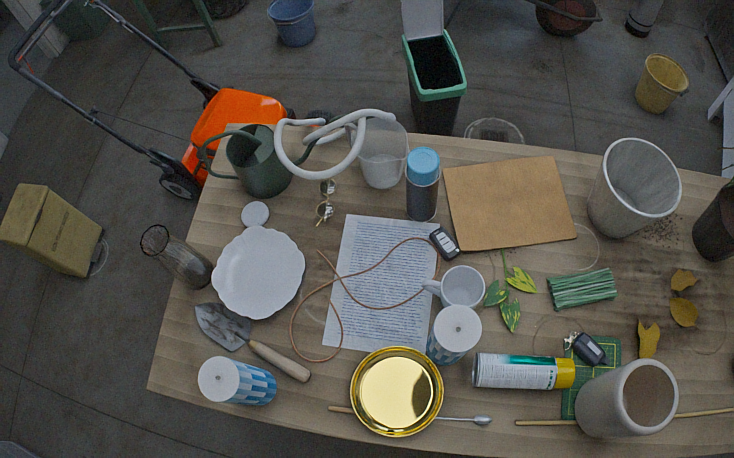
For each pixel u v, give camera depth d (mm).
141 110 2415
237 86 2392
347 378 822
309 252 939
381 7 2574
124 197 2152
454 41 2386
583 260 872
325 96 2285
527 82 2215
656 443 691
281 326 877
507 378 733
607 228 853
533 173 953
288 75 2383
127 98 2483
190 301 916
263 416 802
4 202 2270
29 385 1744
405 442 760
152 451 1593
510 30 2400
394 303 875
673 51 2267
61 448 1603
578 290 833
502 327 833
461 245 893
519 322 834
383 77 2306
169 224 2049
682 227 875
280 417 799
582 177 954
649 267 846
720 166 1897
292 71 2394
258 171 906
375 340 847
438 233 909
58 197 1702
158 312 1861
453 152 1011
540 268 875
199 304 887
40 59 2901
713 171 1889
